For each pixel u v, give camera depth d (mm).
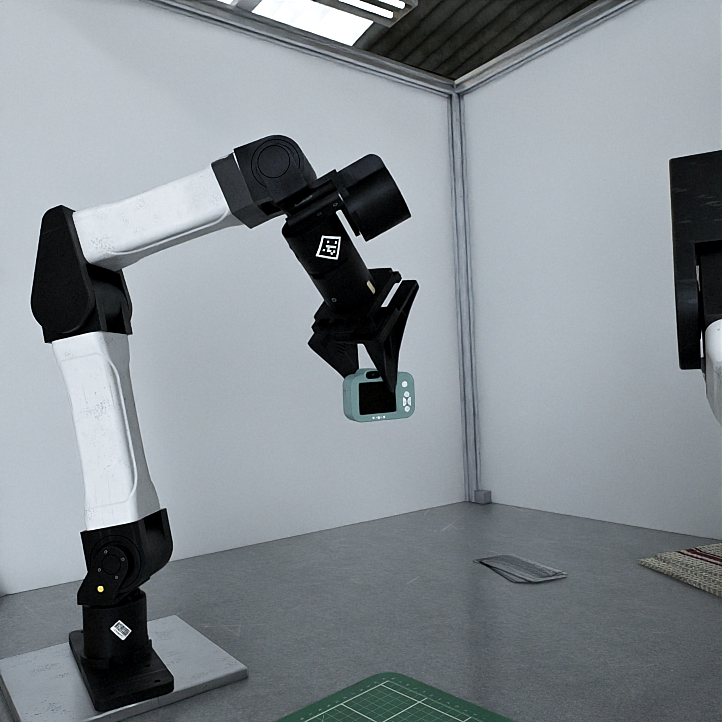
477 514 1373
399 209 625
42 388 995
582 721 544
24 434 978
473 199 1525
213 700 607
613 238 1237
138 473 664
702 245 332
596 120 1261
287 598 887
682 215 339
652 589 861
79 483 1021
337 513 1310
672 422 1151
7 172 980
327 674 651
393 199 618
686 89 1120
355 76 1387
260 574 1005
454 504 1491
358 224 626
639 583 887
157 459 1097
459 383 1534
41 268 641
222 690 626
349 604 853
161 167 1123
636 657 660
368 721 553
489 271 1490
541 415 1380
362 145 1391
